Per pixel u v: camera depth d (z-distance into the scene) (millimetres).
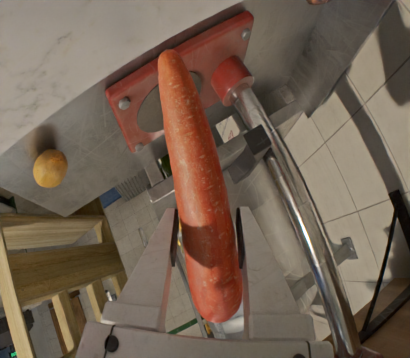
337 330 201
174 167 136
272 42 305
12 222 1116
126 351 90
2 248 969
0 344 1599
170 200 557
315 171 470
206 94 339
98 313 1349
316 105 375
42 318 2834
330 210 452
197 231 135
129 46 233
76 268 1242
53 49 202
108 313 119
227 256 133
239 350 74
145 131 359
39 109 258
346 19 222
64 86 246
